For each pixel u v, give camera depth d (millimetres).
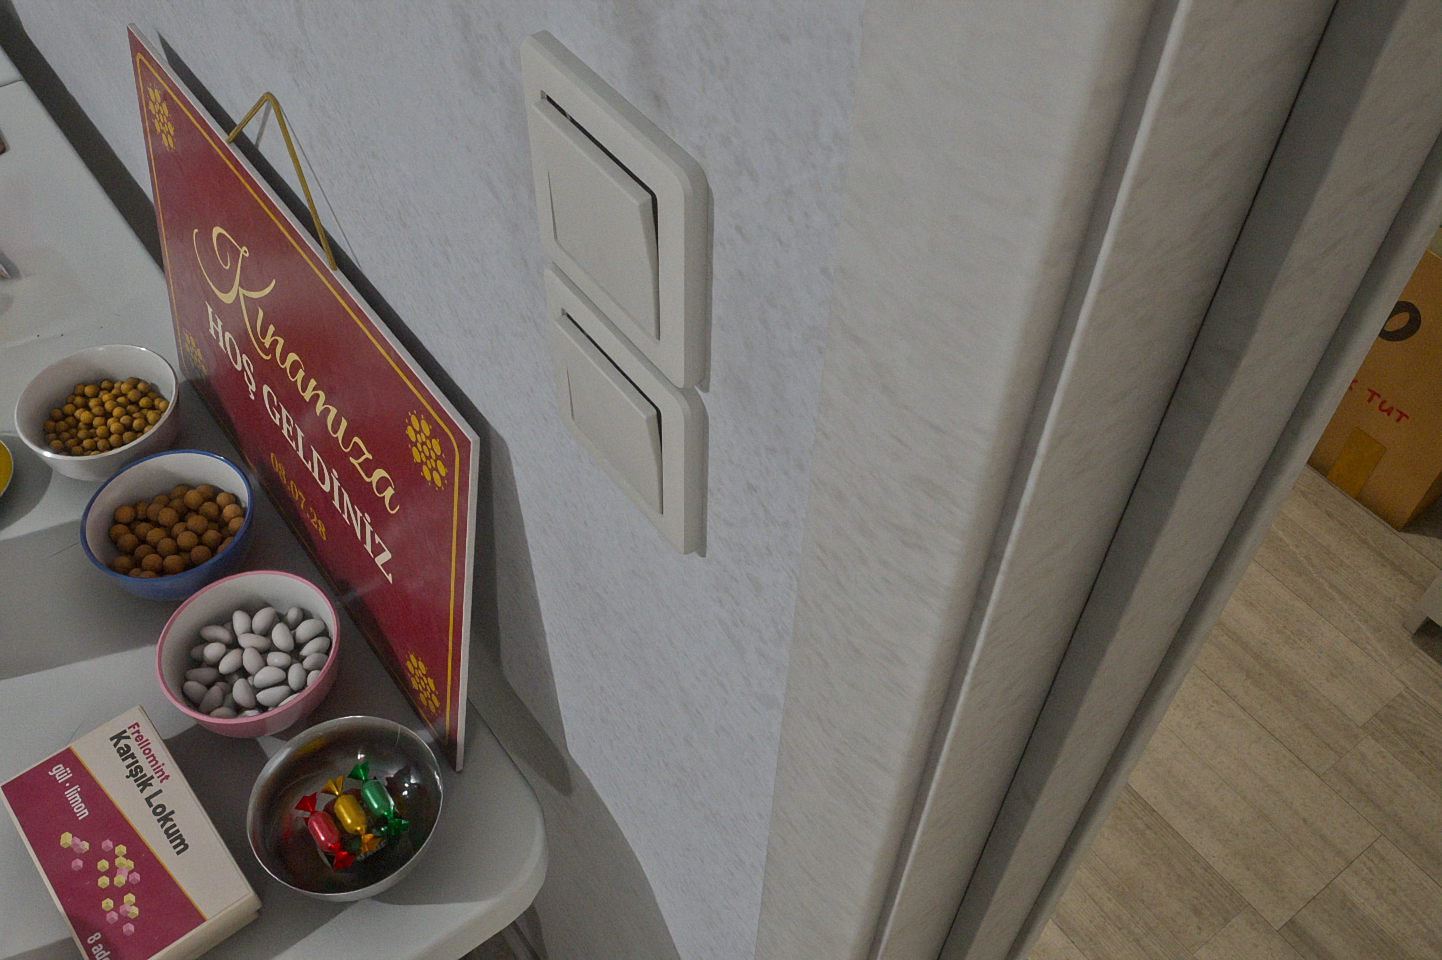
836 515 347
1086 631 384
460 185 504
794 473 388
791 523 405
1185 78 218
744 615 472
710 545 467
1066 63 215
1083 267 250
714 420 416
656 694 604
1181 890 1524
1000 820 484
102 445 902
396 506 712
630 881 839
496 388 586
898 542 329
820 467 342
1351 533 1847
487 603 802
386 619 795
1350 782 1612
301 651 807
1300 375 364
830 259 319
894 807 419
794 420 373
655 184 357
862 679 383
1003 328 260
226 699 789
